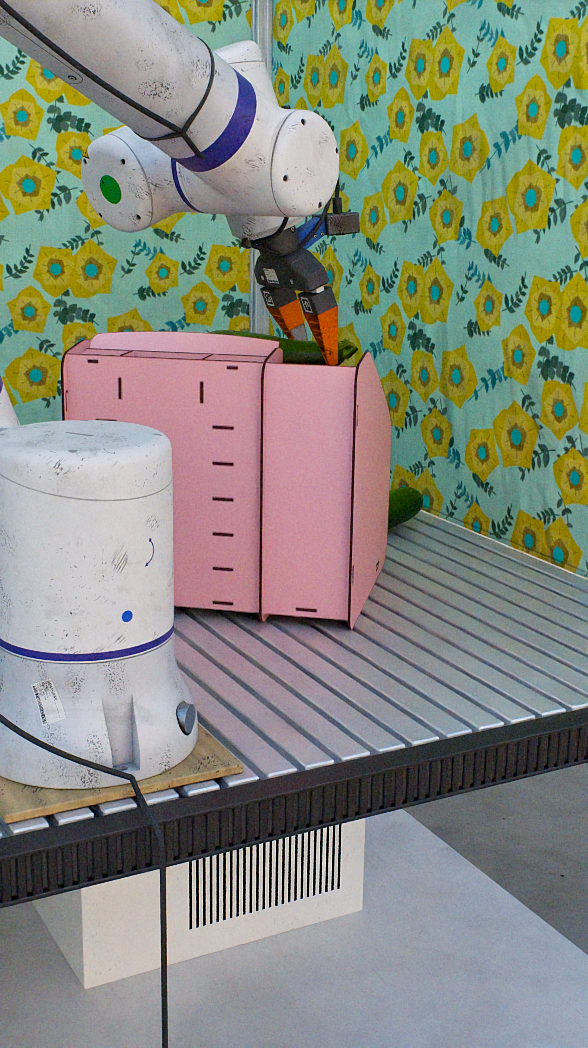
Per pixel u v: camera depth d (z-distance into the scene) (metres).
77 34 1.015
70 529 1.041
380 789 1.163
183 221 2.345
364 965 1.747
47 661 1.074
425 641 1.466
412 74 1.938
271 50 2.315
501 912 1.879
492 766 1.221
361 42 2.053
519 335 1.780
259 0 2.282
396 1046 1.586
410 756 1.181
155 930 1.715
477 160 1.820
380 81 2.017
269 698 1.299
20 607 1.071
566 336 1.693
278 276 1.480
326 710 1.272
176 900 1.720
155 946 1.721
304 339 1.554
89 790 1.081
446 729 1.233
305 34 2.206
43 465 1.030
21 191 2.195
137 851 1.055
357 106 2.084
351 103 2.100
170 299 2.369
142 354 1.513
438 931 1.829
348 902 1.862
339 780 1.134
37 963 1.740
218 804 1.085
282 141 1.194
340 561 1.477
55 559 1.048
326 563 1.482
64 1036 1.594
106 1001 1.663
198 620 1.535
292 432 1.450
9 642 1.090
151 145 1.284
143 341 1.543
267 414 1.451
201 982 1.705
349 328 2.184
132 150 1.270
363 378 1.454
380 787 1.163
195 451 1.479
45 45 1.018
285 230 1.452
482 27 1.777
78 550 1.046
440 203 1.911
